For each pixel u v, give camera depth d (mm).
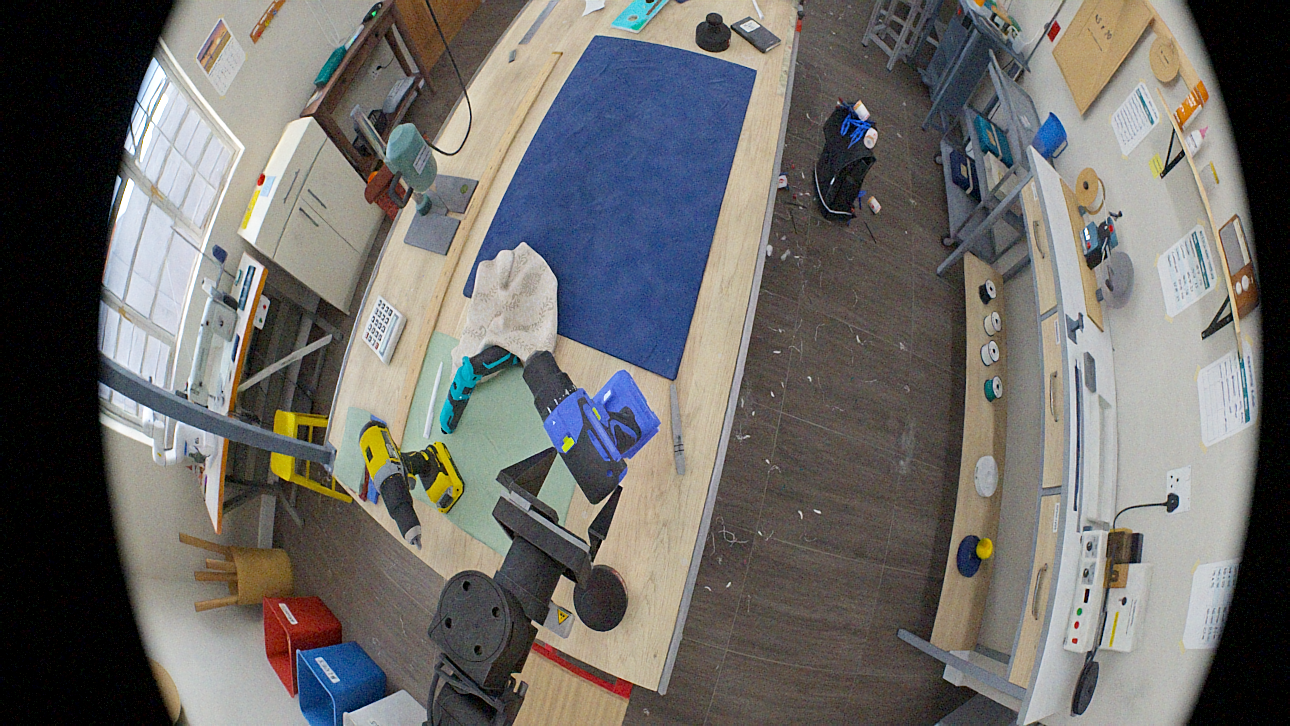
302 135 967
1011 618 973
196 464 642
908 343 1640
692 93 844
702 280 732
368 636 1252
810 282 1701
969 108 1506
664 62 874
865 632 1339
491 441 656
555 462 651
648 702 1282
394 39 1587
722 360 696
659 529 628
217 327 708
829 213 1714
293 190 1017
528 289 706
